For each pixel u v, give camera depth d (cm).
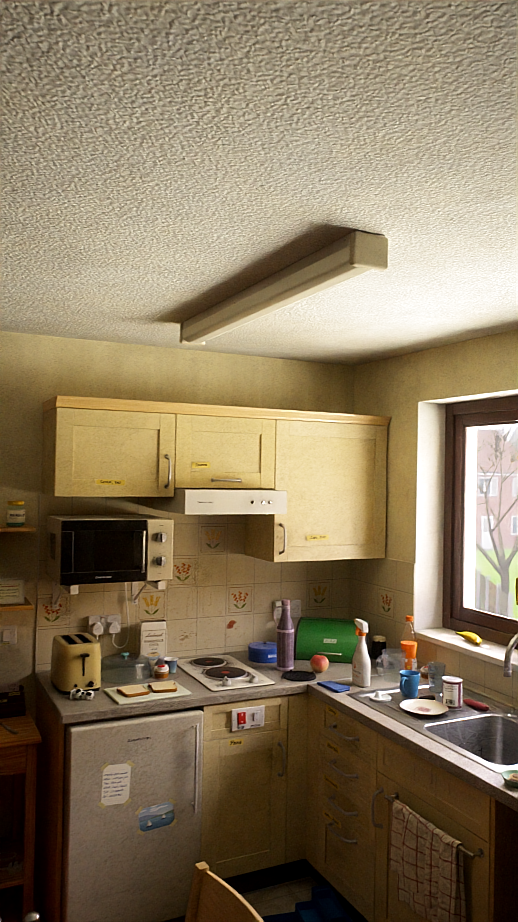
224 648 355.2
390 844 244.5
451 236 177.7
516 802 200.6
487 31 95.9
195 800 278.0
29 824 276.8
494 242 181.6
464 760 226.5
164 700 280.2
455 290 228.8
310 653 343.7
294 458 337.8
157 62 104.7
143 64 105.3
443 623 344.5
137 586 335.8
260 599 363.8
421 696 288.4
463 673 307.2
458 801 224.8
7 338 312.3
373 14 92.9
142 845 273.3
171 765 278.4
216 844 289.7
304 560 339.1
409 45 99.4
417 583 339.3
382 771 259.4
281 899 299.8
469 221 167.1
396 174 141.9
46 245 191.1
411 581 340.4
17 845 301.0
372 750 265.2
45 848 286.3
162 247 190.9
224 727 292.3
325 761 295.9
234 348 342.8
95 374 328.9
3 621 311.2
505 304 245.9
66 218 170.3
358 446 353.4
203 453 318.0
